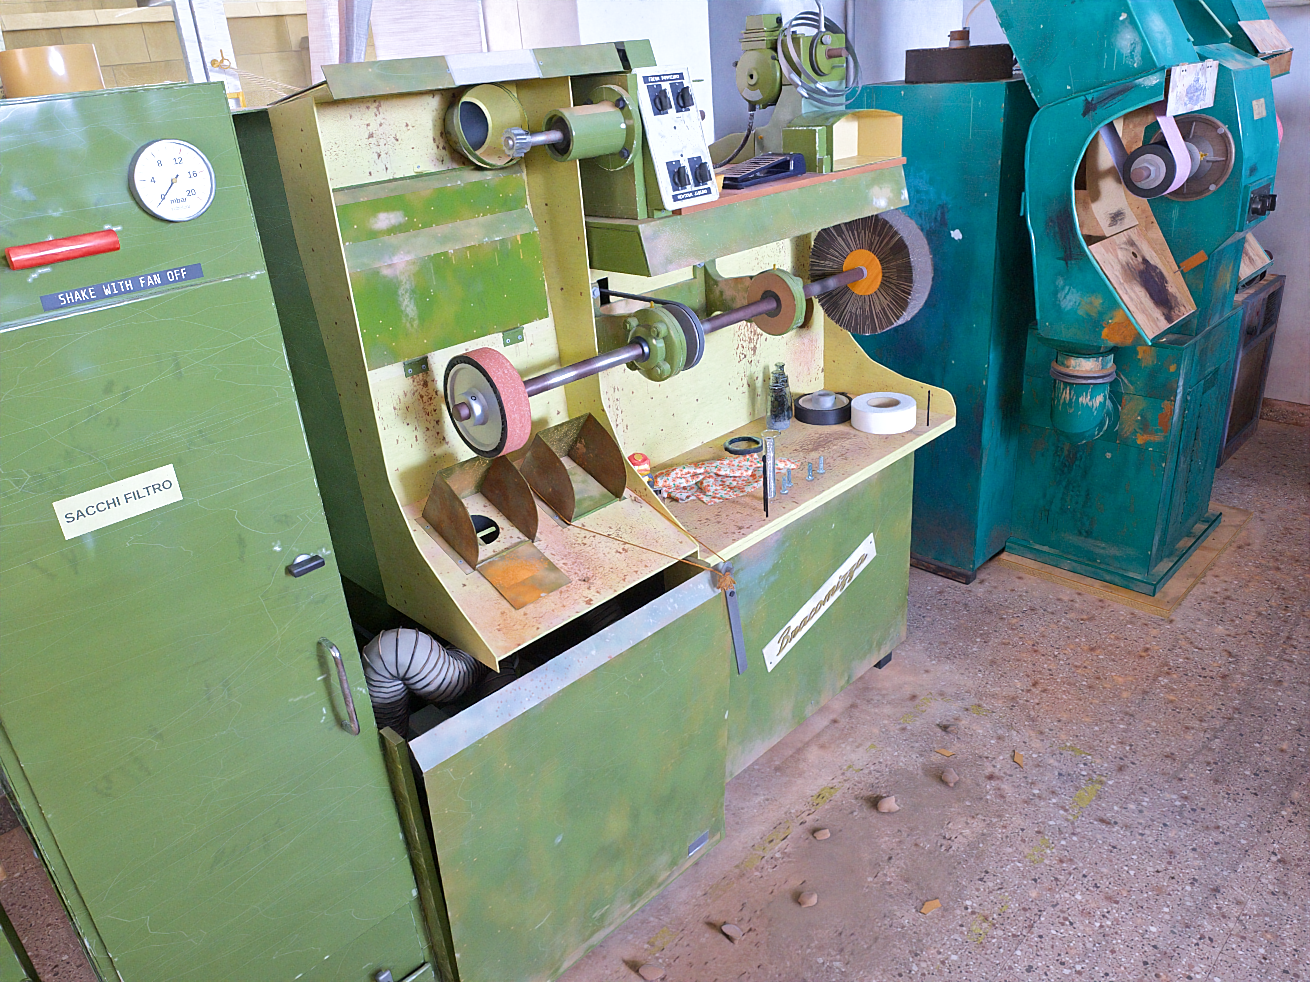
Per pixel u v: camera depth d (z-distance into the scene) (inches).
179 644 45.56
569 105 64.81
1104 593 115.99
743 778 92.68
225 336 43.50
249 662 48.40
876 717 99.46
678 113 66.07
